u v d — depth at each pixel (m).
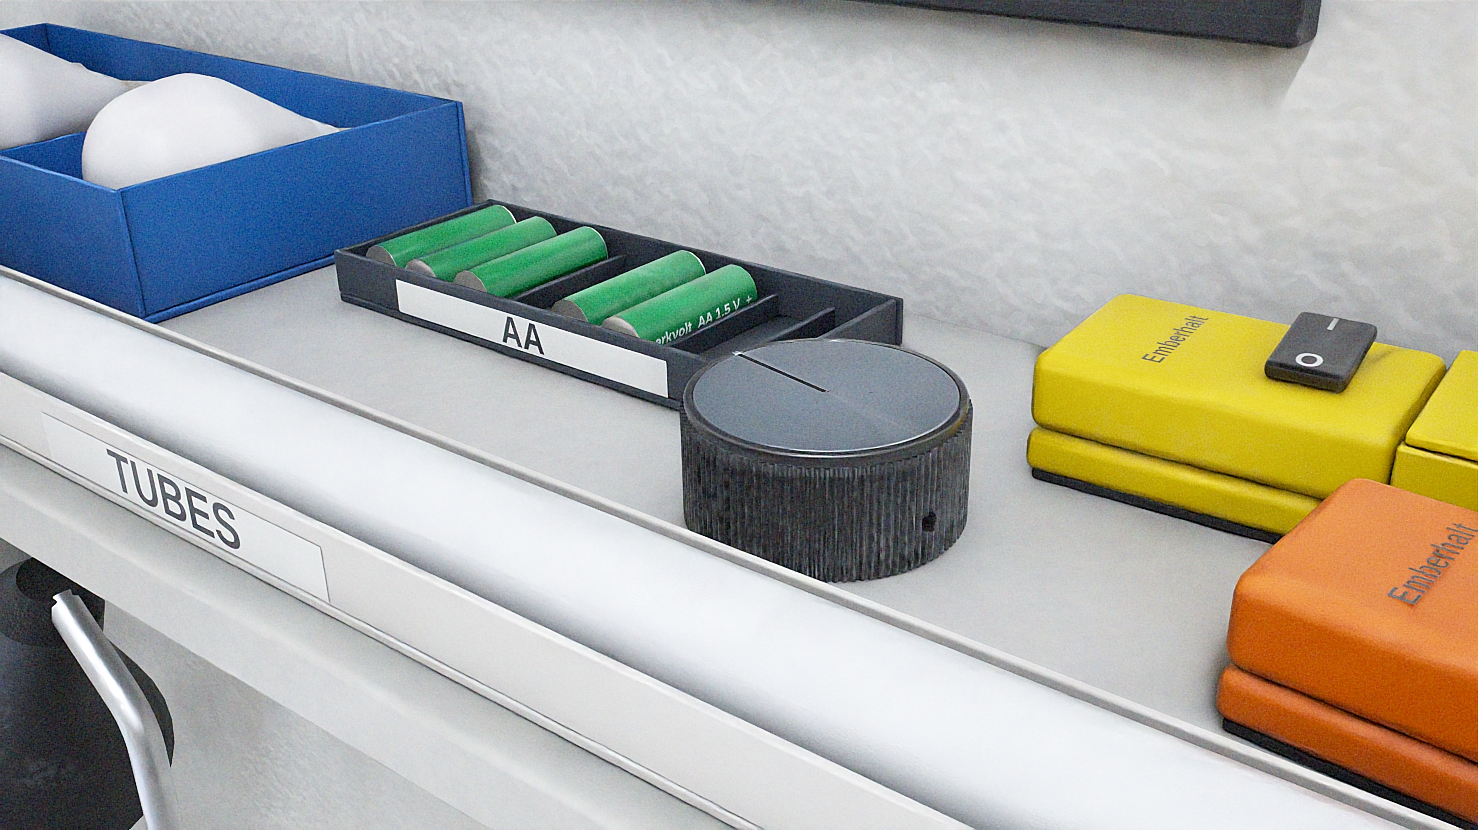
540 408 0.361
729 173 0.440
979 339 0.395
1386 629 0.216
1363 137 0.322
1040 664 0.259
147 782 0.583
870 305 0.385
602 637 0.238
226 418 0.299
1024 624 0.271
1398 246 0.326
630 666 0.236
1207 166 0.346
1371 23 0.313
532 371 0.382
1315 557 0.233
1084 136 0.363
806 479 0.275
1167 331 0.319
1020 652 0.263
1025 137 0.374
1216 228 0.350
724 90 0.430
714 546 0.260
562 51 0.465
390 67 0.521
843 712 0.211
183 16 0.591
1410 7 0.307
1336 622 0.220
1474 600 0.221
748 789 0.216
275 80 0.544
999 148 0.380
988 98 0.376
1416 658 0.213
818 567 0.283
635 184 0.466
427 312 0.407
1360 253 0.331
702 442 0.287
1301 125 0.330
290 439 0.288
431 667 0.261
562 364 0.379
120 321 0.370
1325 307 0.341
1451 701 0.211
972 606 0.277
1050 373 0.309
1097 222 0.369
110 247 0.410
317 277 0.451
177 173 0.413
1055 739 0.197
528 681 0.243
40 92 0.513
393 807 0.716
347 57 0.535
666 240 0.466
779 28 0.410
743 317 0.393
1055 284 0.383
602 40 0.453
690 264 0.409
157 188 0.408
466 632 0.249
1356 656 0.219
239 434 0.296
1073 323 0.384
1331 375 0.286
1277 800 0.184
